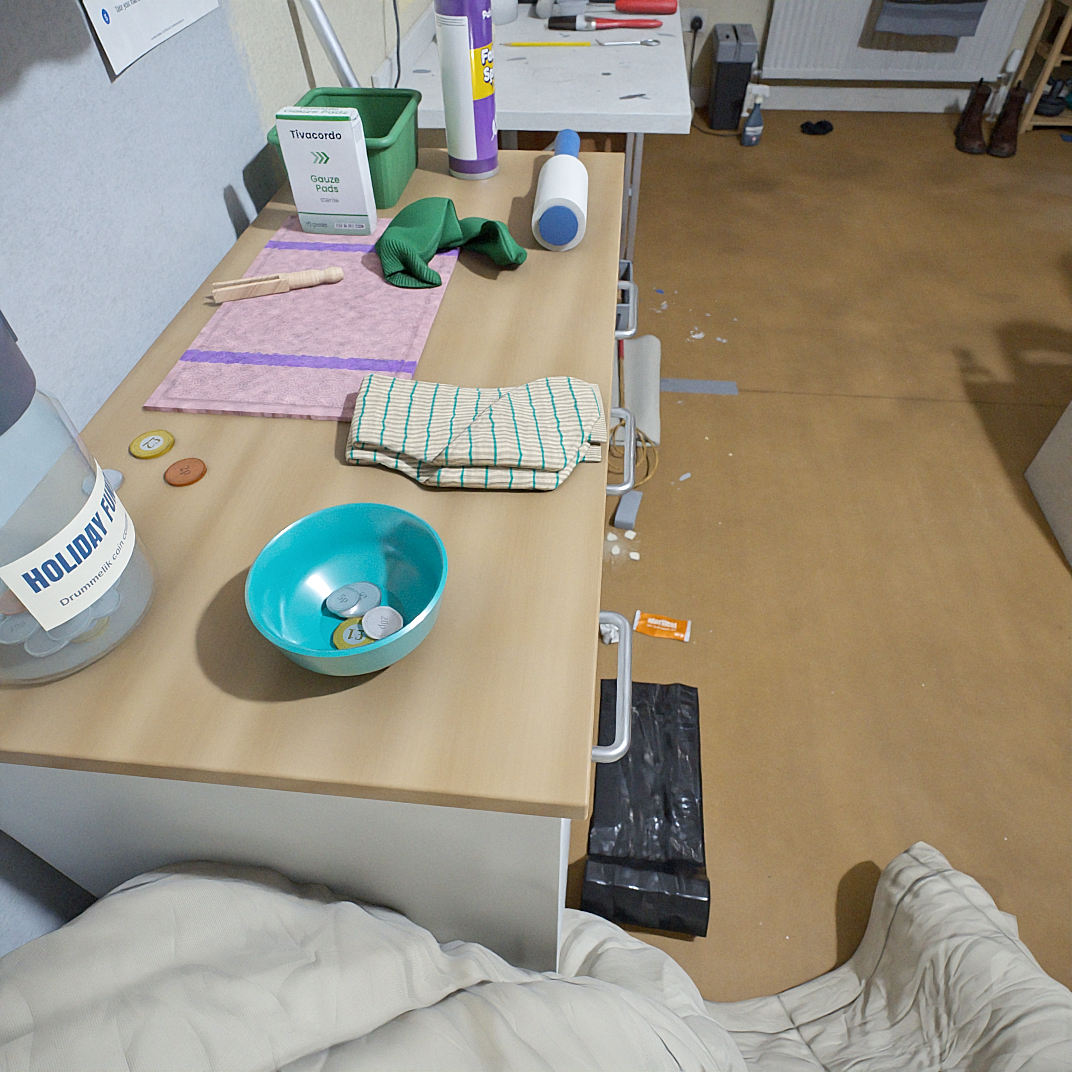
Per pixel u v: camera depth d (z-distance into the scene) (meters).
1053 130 3.211
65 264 0.522
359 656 0.338
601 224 0.729
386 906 0.507
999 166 2.954
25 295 0.488
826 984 0.995
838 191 2.814
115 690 0.375
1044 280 2.336
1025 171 2.917
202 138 0.683
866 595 1.492
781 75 3.264
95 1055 0.303
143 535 0.449
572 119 1.134
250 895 0.408
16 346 0.317
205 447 0.505
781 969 1.042
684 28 3.258
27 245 0.487
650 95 1.173
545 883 0.438
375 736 0.356
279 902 0.413
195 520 0.457
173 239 0.648
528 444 0.468
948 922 0.908
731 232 2.594
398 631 0.342
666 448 1.810
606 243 0.701
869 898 1.103
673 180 2.907
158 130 0.617
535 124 1.144
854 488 1.704
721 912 1.093
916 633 1.427
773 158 3.044
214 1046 0.312
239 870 0.461
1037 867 1.130
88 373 0.553
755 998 1.018
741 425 1.866
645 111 1.123
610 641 1.425
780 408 1.911
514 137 2.112
